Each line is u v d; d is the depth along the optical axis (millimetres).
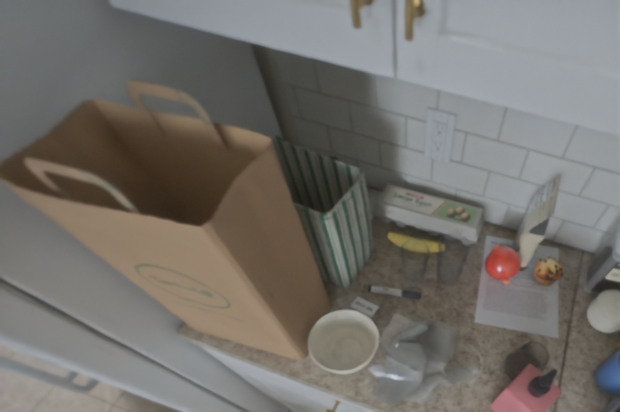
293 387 857
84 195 473
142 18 503
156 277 515
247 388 1114
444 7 335
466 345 757
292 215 519
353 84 734
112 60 486
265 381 936
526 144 715
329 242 655
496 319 792
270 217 472
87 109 453
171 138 476
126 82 511
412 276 837
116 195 350
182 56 574
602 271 780
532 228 776
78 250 525
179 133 467
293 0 372
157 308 692
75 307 548
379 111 766
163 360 751
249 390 1129
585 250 902
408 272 842
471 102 682
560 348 766
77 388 1018
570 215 825
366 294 806
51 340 532
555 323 795
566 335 782
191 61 591
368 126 809
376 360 729
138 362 693
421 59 377
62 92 447
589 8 302
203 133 458
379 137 824
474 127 723
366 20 363
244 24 411
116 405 1549
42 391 1560
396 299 804
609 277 774
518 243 804
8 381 1573
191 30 574
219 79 653
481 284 836
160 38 534
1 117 404
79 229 440
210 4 405
